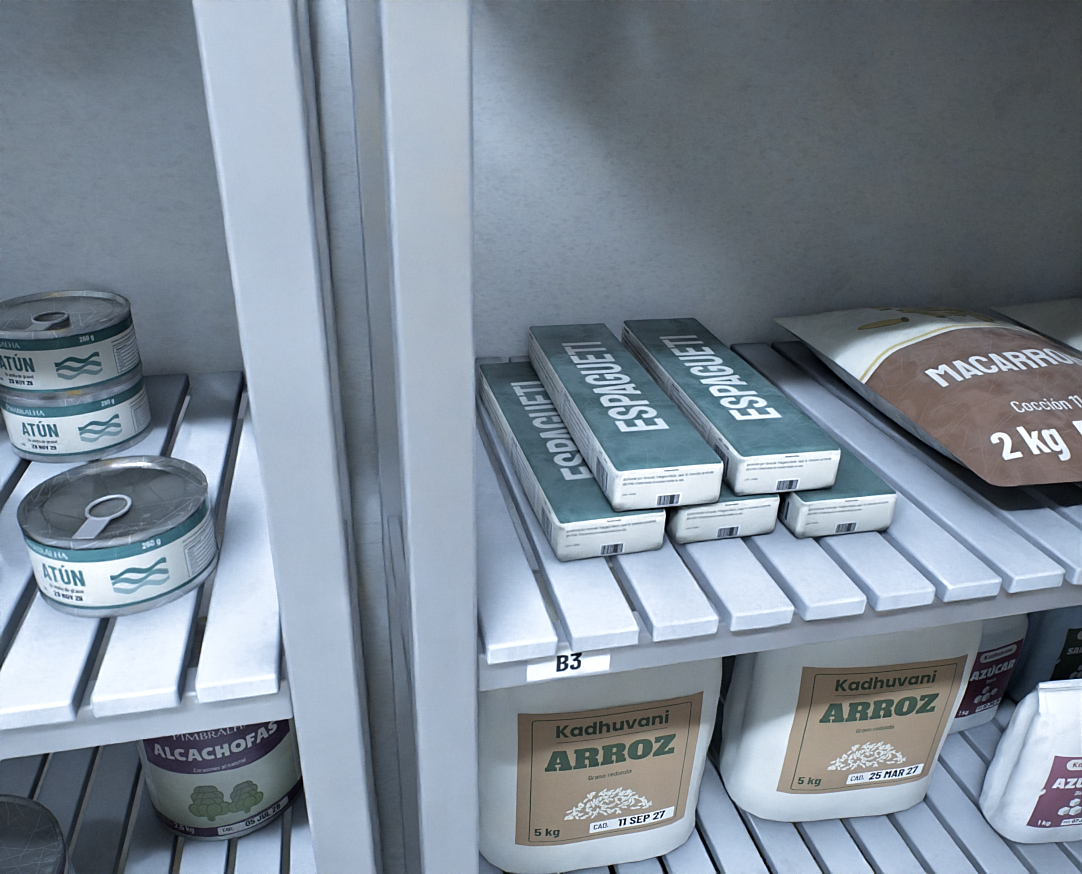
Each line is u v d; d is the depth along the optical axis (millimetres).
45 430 621
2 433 674
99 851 793
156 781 785
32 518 479
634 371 660
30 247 725
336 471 396
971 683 916
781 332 937
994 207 928
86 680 446
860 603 520
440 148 341
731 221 863
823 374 848
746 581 529
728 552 557
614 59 766
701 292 892
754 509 562
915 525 595
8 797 663
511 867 774
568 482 567
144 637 464
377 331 791
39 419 617
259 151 326
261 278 347
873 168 873
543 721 688
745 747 820
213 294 778
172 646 458
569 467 586
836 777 804
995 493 641
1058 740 770
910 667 756
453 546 429
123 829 817
